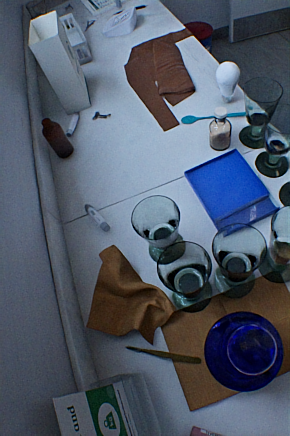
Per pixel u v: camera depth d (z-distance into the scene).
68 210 0.660
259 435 0.397
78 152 0.736
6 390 0.272
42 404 0.321
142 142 0.710
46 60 0.651
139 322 0.469
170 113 0.733
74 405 0.315
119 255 0.526
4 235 0.406
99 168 0.698
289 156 0.615
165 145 0.692
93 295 0.522
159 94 0.760
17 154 0.570
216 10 2.095
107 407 0.369
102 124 0.767
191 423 0.426
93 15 1.083
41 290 0.455
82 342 0.489
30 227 0.508
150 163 0.676
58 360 0.411
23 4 1.240
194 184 0.618
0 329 0.310
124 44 0.934
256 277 0.514
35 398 0.314
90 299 0.555
